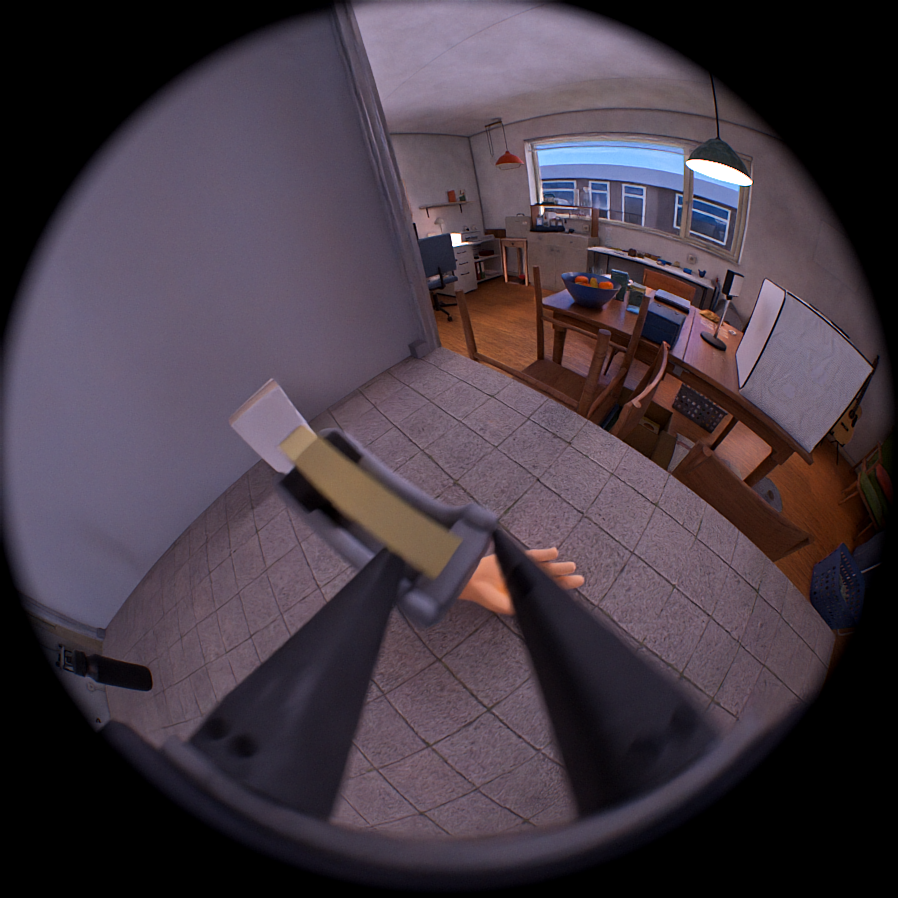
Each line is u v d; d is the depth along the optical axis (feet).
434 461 1.335
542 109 2.981
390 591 0.251
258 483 1.483
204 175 0.361
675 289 3.219
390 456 1.414
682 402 3.916
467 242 9.227
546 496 1.083
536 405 1.460
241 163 0.457
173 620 0.771
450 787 0.303
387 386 1.874
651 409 3.714
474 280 9.874
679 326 1.526
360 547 0.384
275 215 0.825
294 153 0.602
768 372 0.863
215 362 1.079
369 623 0.174
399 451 1.426
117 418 0.642
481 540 0.312
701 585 0.587
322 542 1.126
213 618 0.832
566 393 2.615
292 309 1.270
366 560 0.366
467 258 8.933
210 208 0.531
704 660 0.366
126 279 0.373
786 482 1.963
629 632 0.605
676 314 1.653
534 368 2.997
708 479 0.948
